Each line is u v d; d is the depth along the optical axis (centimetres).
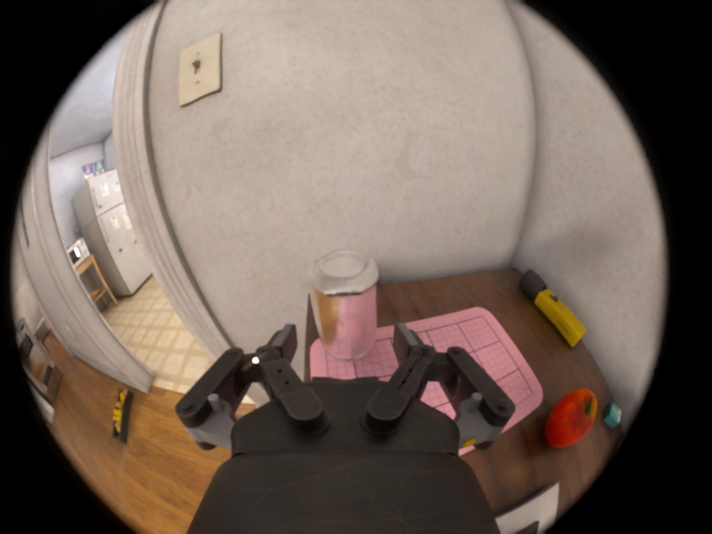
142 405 68.2
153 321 135.3
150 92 12.3
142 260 191.3
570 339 15.4
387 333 24.6
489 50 11.4
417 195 28.4
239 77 16.0
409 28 12.0
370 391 7.4
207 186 24.7
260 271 34.1
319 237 31.4
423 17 9.9
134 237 174.4
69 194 66.8
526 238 31.5
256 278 34.8
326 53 15.5
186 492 33.7
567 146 13.5
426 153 24.6
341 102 20.2
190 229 28.1
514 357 17.9
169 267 30.0
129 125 13.6
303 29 12.4
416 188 27.7
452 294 29.8
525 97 15.6
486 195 28.3
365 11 10.3
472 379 7.0
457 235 32.7
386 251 33.7
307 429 5.2
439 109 20.4
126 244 159.7
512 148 22.7
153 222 24.5
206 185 24.5
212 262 32.1
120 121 12.1
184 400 5.5
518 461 7.8
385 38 13.7
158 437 55.0
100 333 52.6
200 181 24.0
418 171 26.2
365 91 19.3
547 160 19.9
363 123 22.1
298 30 12.4
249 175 24.8
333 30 12.9
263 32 11.7
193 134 19.6
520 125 19.6
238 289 35.9
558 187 19.4
